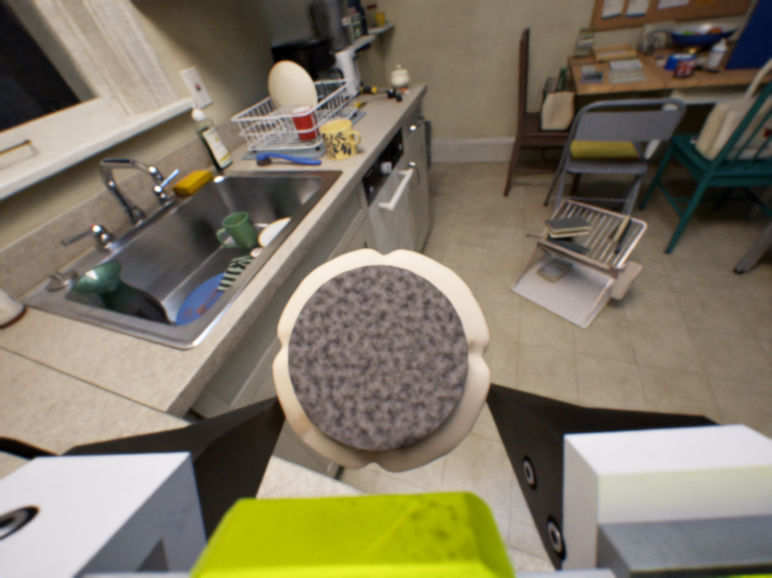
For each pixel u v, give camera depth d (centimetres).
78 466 6.6
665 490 5.4
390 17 224.6
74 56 82.4
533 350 138.5
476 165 272.0
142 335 53.6
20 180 66.3
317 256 80.2
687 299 143.8
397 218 137.1
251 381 61.6
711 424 6.8
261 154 100.9
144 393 45.3
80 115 85.3
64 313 62.0
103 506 5.4
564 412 8.1
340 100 109.9
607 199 174.7
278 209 103.7
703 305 140.3
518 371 132.7
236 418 9.5
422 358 10.2
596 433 6.8
